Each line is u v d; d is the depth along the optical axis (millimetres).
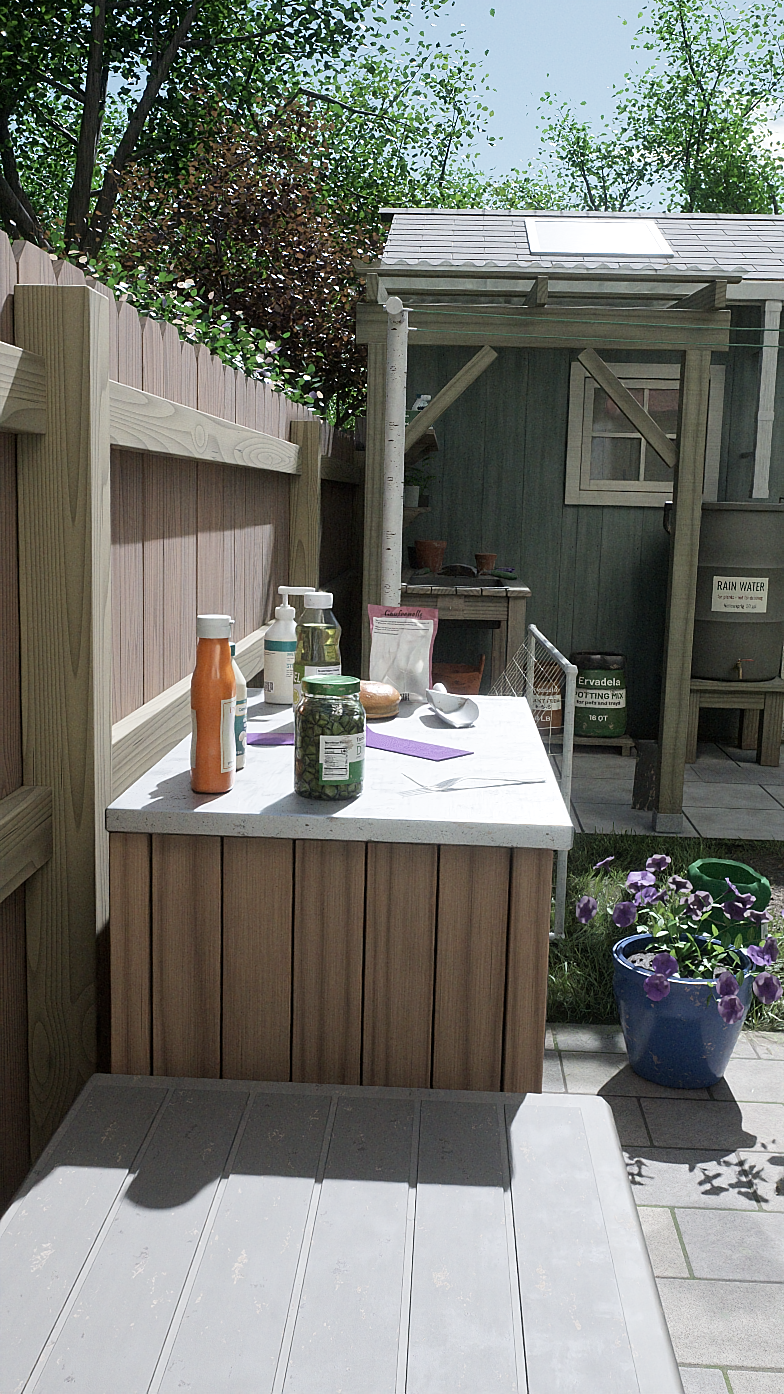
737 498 6236
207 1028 1432
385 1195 1123
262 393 3300
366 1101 1297
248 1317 951
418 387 6225
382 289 4601
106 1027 1606
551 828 1357
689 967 2644
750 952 2491
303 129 12026
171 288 12066
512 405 6218
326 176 25228
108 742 1571
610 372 4406
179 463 2330
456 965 1407
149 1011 1433
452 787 1515
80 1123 1236
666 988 2444
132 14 23345
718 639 5754
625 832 4397
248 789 1477
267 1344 922
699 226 6939
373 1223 1079
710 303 4327
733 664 5763
